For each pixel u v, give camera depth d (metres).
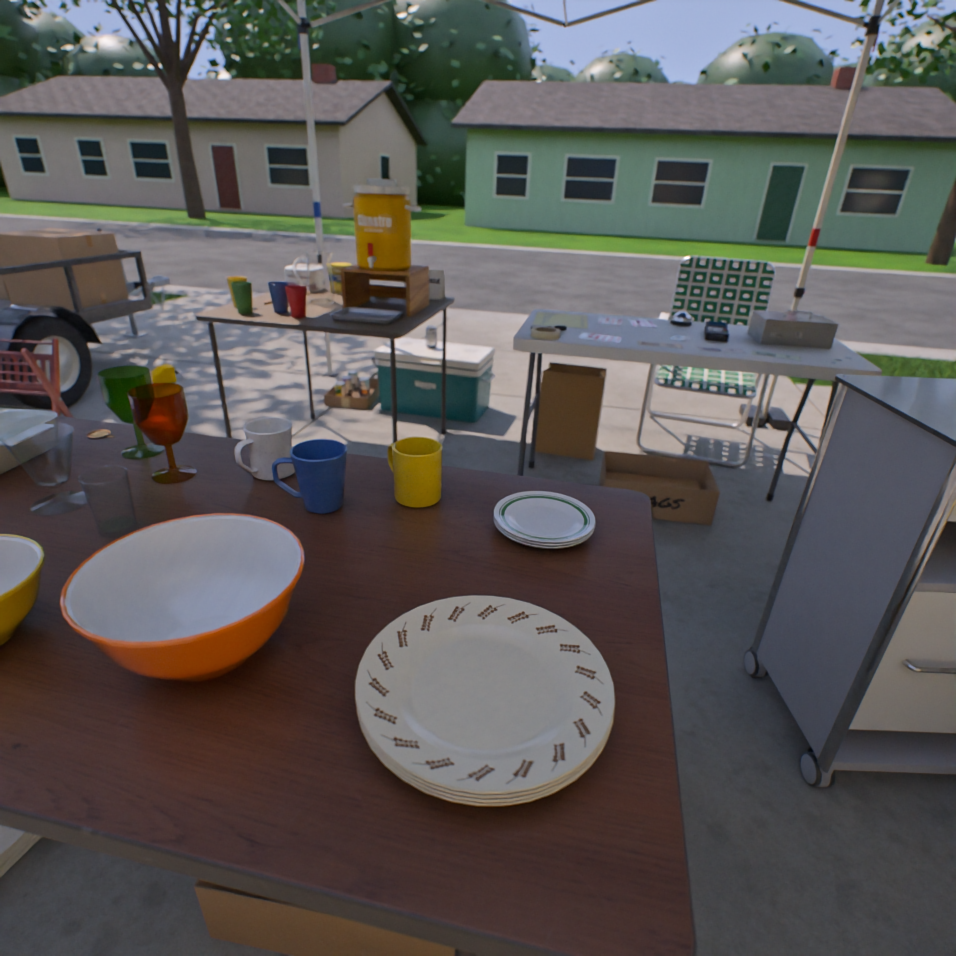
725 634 1.836
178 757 0.539
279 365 4.246
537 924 0.429
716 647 1.782
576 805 0.513
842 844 1.252
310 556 0.833
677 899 0.448
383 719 0.545
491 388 3.968
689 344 2.111
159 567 0.687
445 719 0.564
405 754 0.510
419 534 0.897
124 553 0.656
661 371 3.083
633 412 3.653
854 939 1.091
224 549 0.716
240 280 2.416
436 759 0.511
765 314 2.208
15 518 0.890
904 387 1.240
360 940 0.969
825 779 1.336
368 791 0.516
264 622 0.580
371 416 3.405
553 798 0.518
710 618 1.903
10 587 0.700
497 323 5.854
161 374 3.731
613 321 2.424
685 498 2.401
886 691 1.199
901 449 1.113
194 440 1.176
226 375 3.984
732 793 1.348
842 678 1.260
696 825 1.276
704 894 1.151
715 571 2.142
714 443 3.251
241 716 0.582
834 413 1.317
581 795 0.521
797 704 1.426
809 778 1.361
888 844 1.256
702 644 1.791
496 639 0.667
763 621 1.594
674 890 0.453
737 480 2.838
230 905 0.985
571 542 0.857
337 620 0.714
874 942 1.088
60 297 3.563
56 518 0.895
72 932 1.050
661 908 0.442
